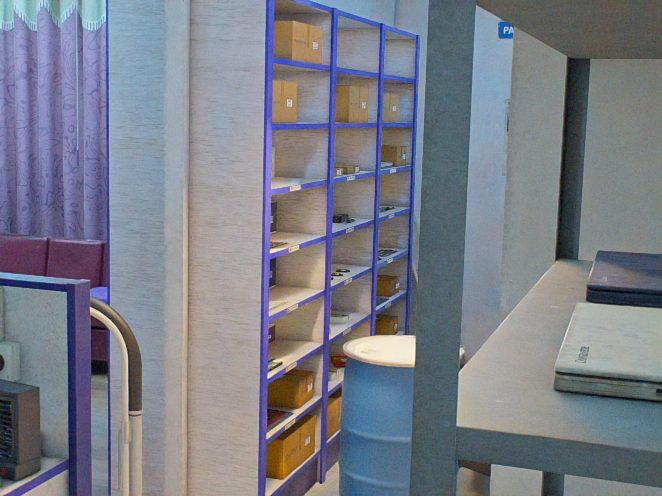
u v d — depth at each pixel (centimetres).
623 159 197.6
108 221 388.8
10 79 696.1
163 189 379.0
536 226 205.0
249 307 364.3
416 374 78.5
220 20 354.0
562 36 121.7
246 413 370.2
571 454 75.4
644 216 197.7
